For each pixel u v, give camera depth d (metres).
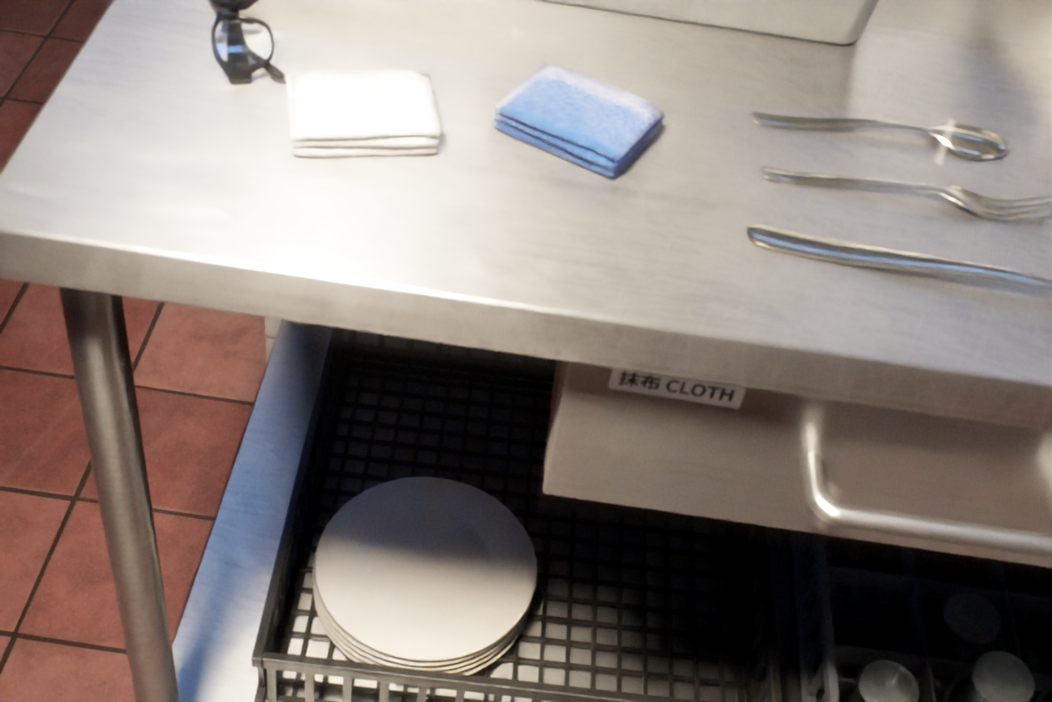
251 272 0.740
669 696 1.317
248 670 1.298
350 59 0.899
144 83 0.852
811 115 0.912
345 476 1.479
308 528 1.418
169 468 1.722
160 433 1.763
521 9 0.973
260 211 0.772
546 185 0.821
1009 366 0.746
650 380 0.799
